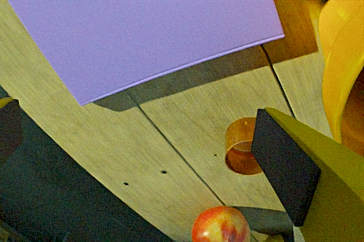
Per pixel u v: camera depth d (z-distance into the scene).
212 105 0.317
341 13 0.172
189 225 0.500
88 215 2.318
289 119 0.066
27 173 2.019
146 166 0.399
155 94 0.315
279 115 0.068
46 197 2.224
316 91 0.289
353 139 0.195
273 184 0.061
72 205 2.241
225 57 0.276
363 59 0.122
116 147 0.379
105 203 2.137
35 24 0.253
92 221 2.386
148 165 0.397
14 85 0.324
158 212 0.479
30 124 1.638
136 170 0.407
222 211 0.409
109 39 0.262
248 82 0.292
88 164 0.412
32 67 0.303
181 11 0.238
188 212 0.470
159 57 0.271
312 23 0.239
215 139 0.351
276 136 0.061
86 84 0.300
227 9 0.232
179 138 0.356
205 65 0.285
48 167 1.918
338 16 0.175
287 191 0.054
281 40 0.256
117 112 0.338
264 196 0.421
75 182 1.996
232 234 0.385
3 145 0.060
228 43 0.254
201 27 0.246
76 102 0.334
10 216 2.691
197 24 0.244
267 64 0.275
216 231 0.387
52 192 2.149
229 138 0.313
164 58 0.271
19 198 2.338
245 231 0.401
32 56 0.293
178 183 0.418
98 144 0.379
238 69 0.283
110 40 0.262
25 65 0.302
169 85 0.305
